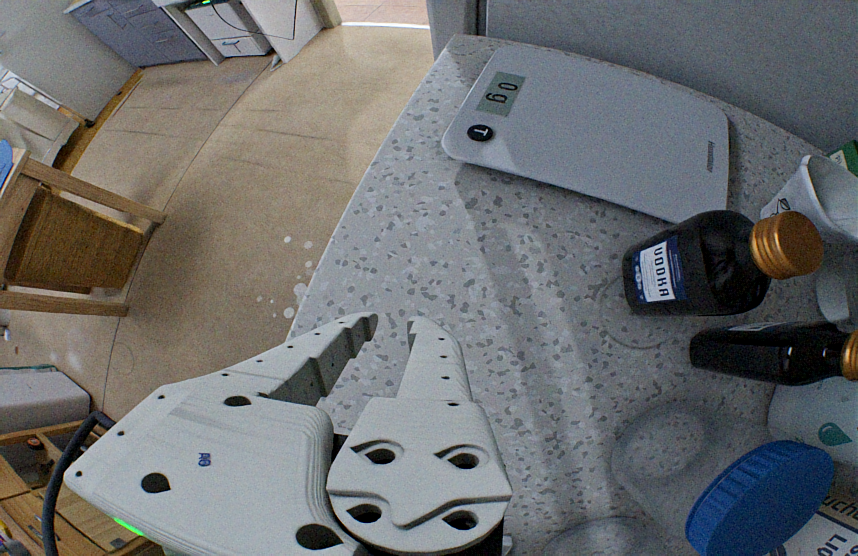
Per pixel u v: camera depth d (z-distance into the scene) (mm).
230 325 1147
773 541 74
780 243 93
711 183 222
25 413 726
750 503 83
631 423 210
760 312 217
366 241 249
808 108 213
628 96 241
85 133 1469
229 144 1306
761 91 232
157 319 1174
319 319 240
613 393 216
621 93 242
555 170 231
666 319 223
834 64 140
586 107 241
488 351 229
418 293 239
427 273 242
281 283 1163
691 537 95
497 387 223
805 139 259
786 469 85
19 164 534
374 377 230
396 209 252
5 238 584
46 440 705
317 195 1219
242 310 1155
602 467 205
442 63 280
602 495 199
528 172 232
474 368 227
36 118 1049
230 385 64
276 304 1150
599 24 241
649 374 217
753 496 84
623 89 243
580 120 239
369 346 235
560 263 237
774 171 238
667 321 223
